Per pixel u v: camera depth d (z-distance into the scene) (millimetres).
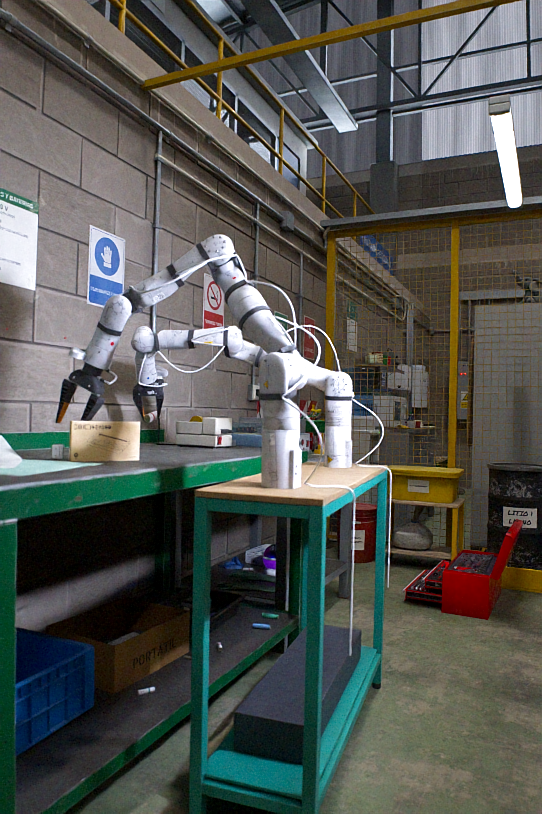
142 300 1621
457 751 1746
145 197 2552
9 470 1316
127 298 1625
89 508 2280
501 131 2516
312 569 1282
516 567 3467
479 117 8408
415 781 1595
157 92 2566
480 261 8395
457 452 8484
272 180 3696
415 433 5029
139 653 1745
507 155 2749
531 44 8080
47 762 1306
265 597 2577
